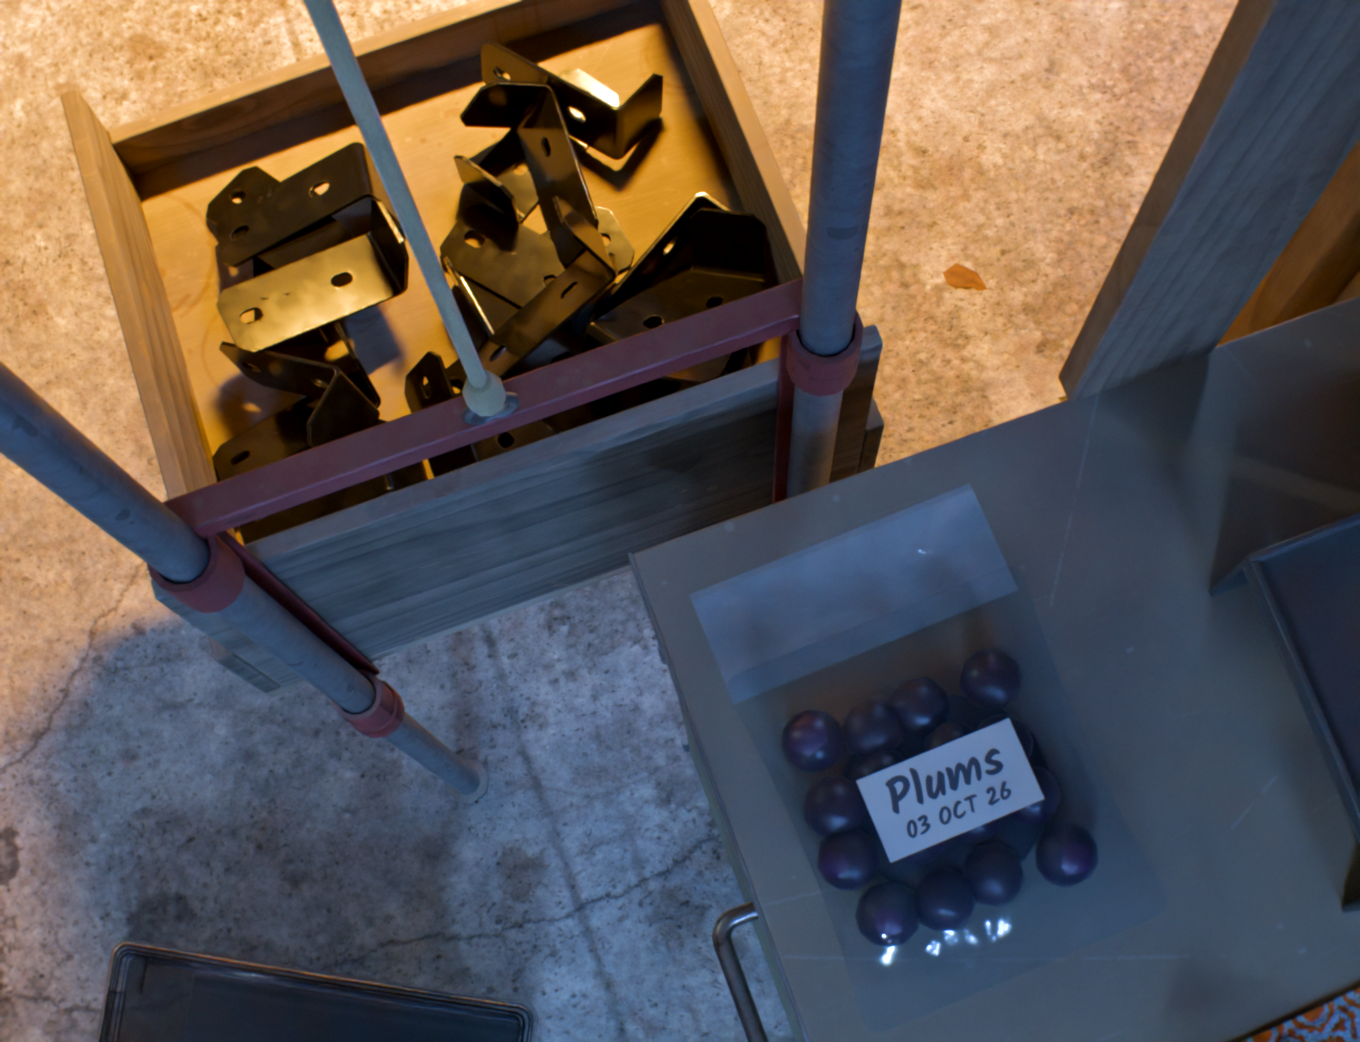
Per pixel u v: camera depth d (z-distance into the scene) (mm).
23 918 1811
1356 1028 919
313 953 1794
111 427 1947
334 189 1359
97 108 2050
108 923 1808
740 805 966
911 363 1933
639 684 1854
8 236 2012
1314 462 1003
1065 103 2007
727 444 1132
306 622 1163
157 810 1836
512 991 1778
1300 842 949
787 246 1264
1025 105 2008
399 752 1844
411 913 1801
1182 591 987
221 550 905
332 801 1833
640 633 1868
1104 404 1016
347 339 1313
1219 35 2024
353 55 548
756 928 1597
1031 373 1926
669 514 1238
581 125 1393
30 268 2000
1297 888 943
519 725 1847
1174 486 1003
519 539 1169
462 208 1410
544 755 1838
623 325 1318
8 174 2033
